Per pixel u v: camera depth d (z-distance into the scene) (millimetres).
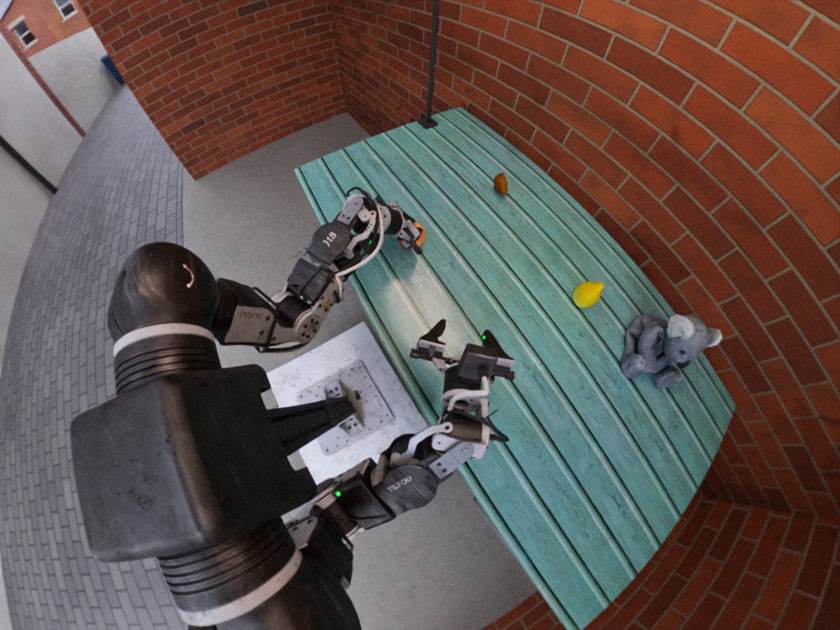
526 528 278
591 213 695
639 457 298
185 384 124
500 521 297
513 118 830
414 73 1217
